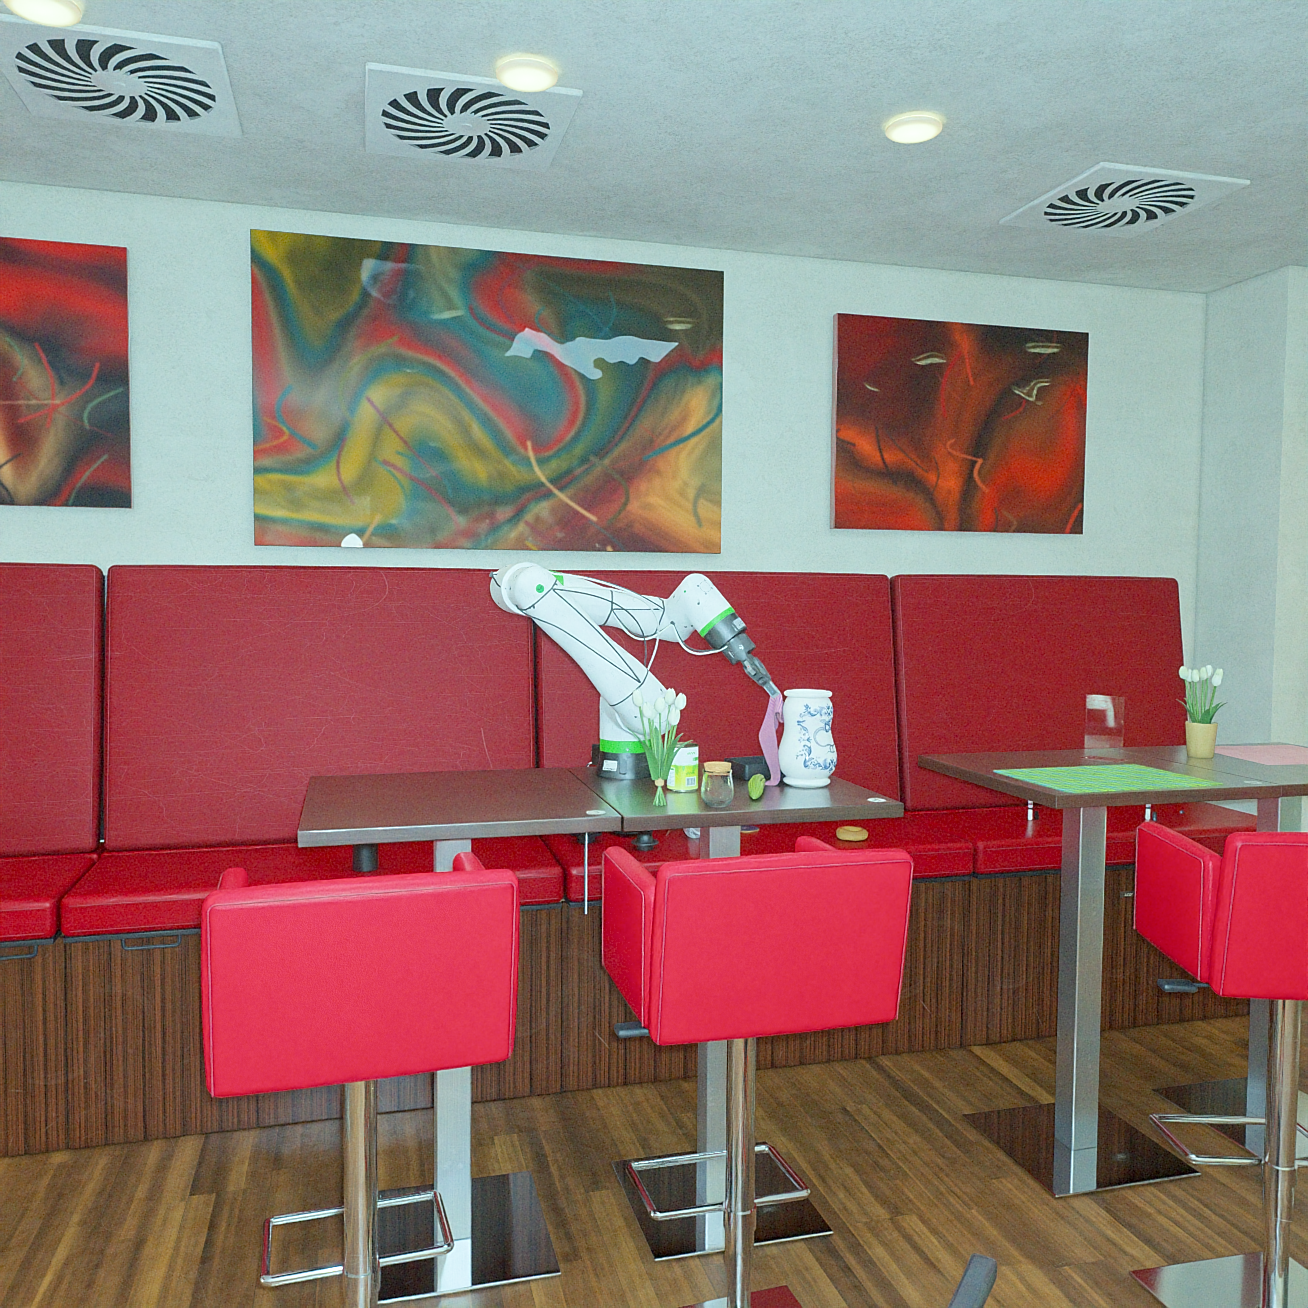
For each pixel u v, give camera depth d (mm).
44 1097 2925
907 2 2284
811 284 4031
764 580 3942
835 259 4044
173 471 3500
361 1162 1859
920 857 3488
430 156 3082
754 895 1824
